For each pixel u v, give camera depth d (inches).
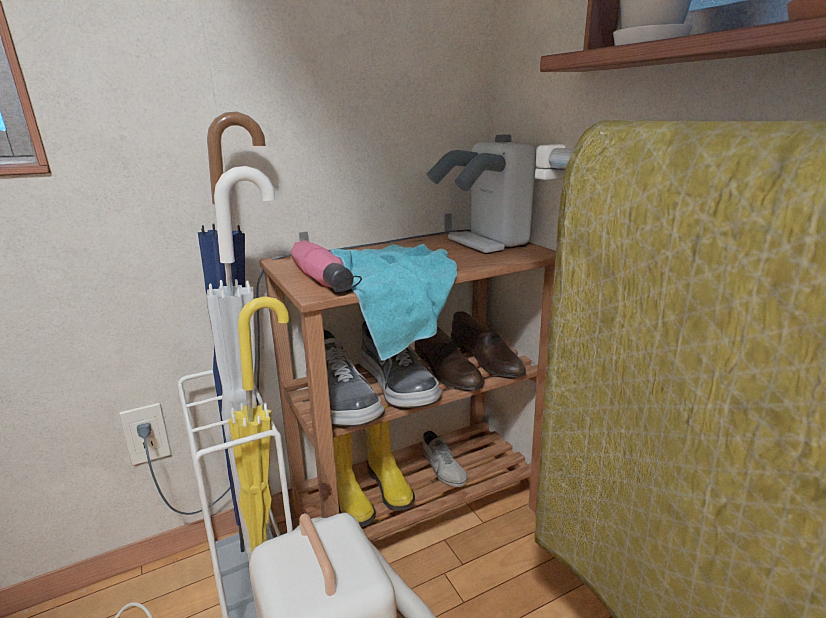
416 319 34.61
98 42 32.53
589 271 25.75
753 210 18.30
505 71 43.74
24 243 33.95
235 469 37.78
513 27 41.98
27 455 37.92
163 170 36.14
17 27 30.75
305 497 45.42
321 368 33.41
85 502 40.80
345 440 43.26
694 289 20.74
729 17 30.08
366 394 37.04
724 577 21.99
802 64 25.24
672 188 20.92
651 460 24.30
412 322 34.57
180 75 34.92
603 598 29.69
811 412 18.00
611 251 24.24
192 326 40.27
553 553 32.76
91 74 32.84
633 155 22.63
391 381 39.73
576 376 28.14
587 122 37.03
